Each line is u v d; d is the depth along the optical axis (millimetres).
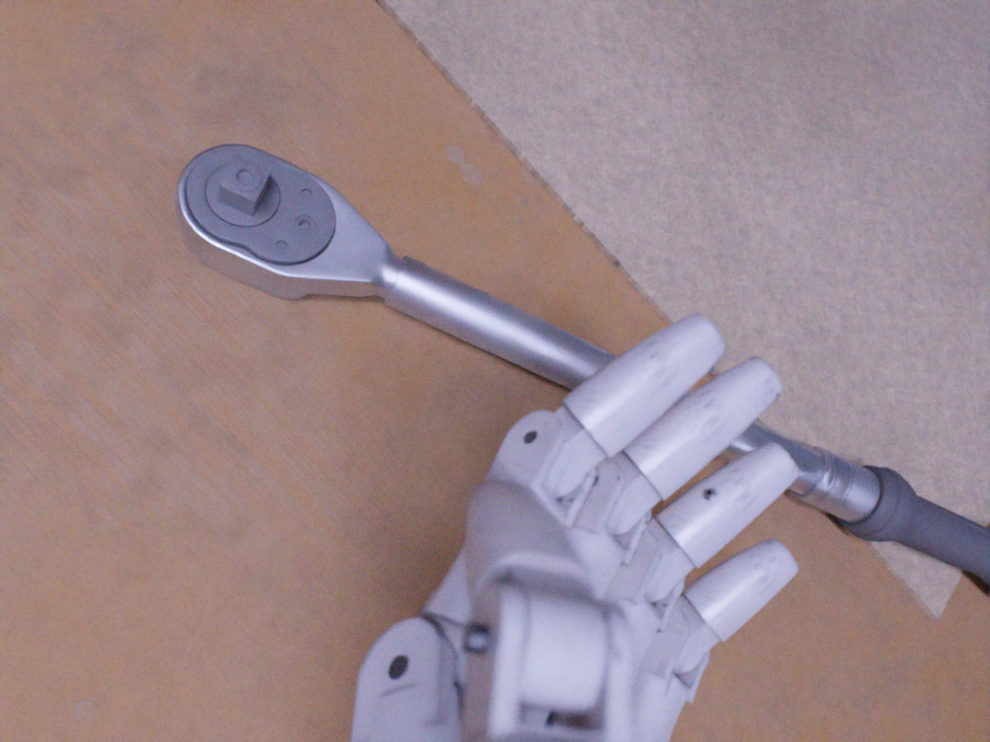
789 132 322
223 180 204
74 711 187
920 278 328
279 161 222
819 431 287
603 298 272
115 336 212
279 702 203
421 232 253
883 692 272
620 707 80
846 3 358
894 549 285
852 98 342
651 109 298
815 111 331
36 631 188
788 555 175
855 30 355
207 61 242
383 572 221
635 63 301
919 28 373
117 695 191
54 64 224
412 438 234
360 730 121
